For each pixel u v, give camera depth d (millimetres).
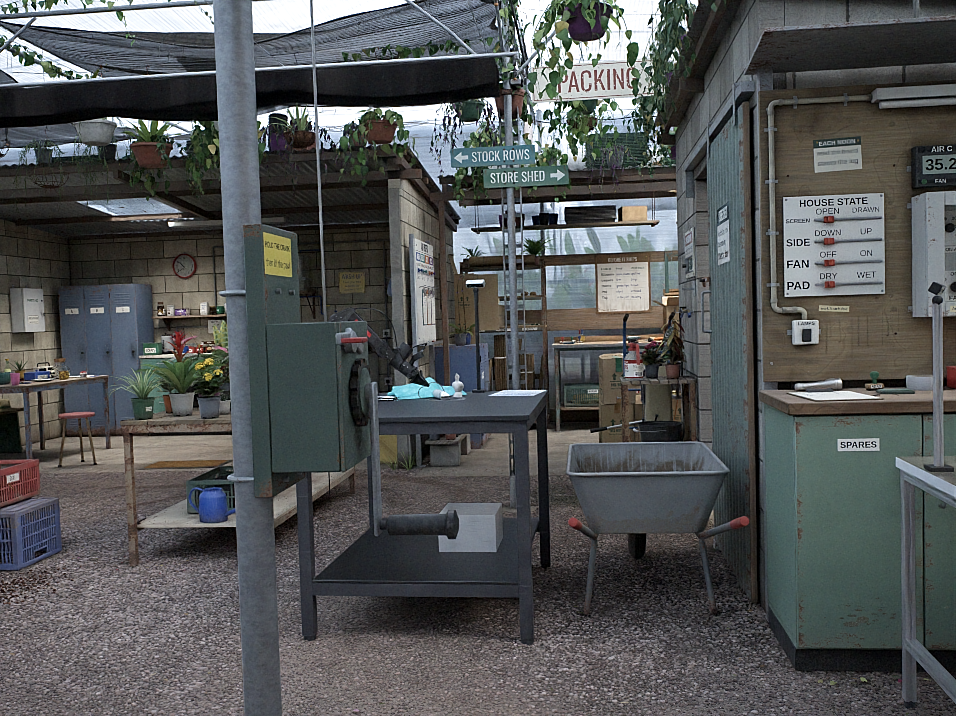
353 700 2989
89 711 2973
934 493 2514
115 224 10339
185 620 3863
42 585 4447
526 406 3721
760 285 3577
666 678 3094
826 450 3027
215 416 4721
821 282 3482
